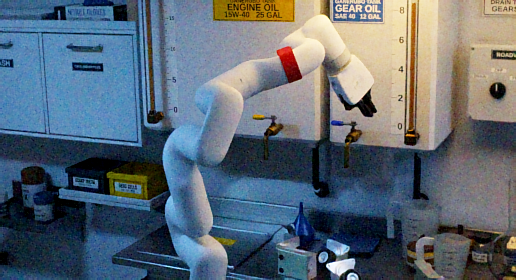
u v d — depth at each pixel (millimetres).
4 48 3013
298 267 2424
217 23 2514
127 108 2820
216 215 3004
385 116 2335
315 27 2104
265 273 2482
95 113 2887
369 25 2298
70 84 2910
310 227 2743
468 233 2530
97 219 3284
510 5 2391
